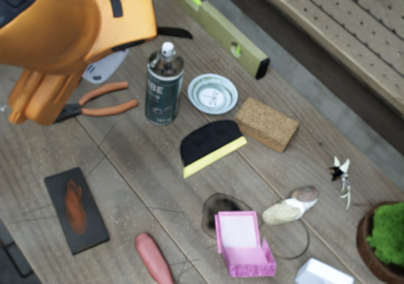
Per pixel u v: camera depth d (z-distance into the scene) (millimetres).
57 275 689
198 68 954
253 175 833
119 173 802
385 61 715
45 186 763
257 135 864
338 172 844
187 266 724
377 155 876
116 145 826
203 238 754
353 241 789
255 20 957
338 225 802
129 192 779
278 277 736
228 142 845
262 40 972
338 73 850
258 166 844
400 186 869
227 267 679
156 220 760
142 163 813
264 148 868
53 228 727
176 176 809
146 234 721
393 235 735
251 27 979
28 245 707
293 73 947
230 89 913
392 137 825
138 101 886
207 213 779
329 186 843
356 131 888
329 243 781
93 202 747
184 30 996
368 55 735
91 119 848
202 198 793
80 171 774
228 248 728
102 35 390
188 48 980
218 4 1029
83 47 369
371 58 733
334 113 911
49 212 740
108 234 734
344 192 841
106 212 754
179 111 887
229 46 975
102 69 549
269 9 909
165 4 1044
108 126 845
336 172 845
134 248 728
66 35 314
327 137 904
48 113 479
